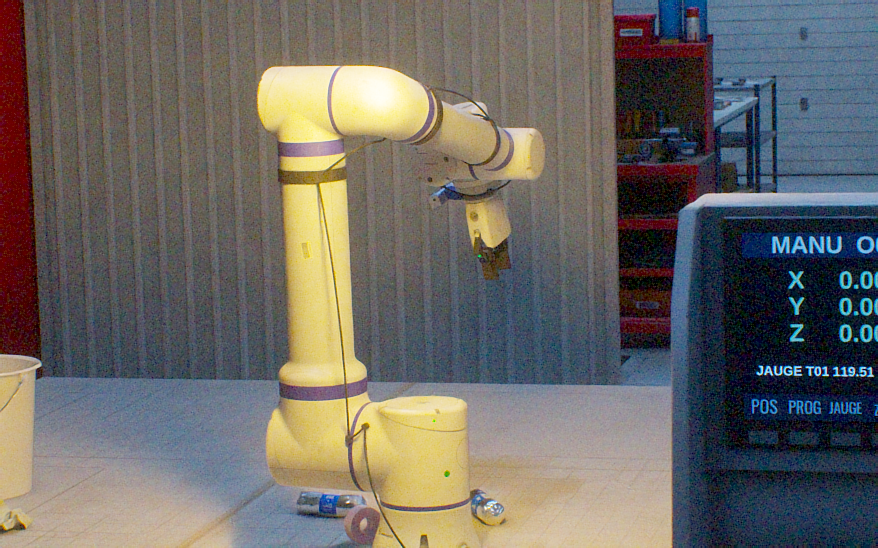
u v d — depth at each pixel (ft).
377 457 13.181
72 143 25.075
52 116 25.063
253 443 17.157
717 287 10.811
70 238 25.221
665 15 37.937
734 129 66.314
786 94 65.836
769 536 11.036
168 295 25.030
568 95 23.705
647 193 38.838
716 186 49.200
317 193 13.181
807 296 10.666
